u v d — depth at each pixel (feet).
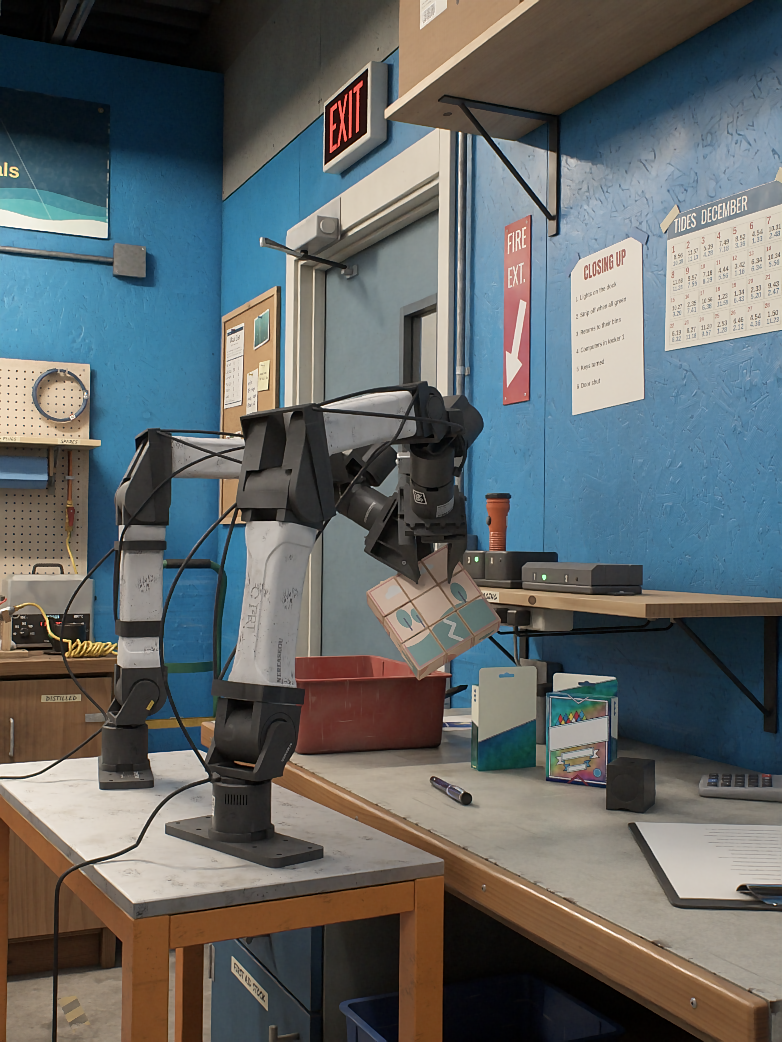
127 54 16.588
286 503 4.257
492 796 5.081
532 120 7.512
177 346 13.851
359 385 10.880
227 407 13.599
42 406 13.136
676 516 6.317
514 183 7.915
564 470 7.305
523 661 7.470
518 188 7.867
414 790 5.187
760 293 5.759
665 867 3.927
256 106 12.968
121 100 13.621
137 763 5.403
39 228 13.202
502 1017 5.842
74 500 13.265
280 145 12.223
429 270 9.616
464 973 5.900
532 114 7.370
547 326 7.512
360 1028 5.250
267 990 6.126
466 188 8.445
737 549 5.882
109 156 13.558
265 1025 6.144
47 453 13.152
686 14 5.991
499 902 3.875
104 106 13.534
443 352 8.684
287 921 3.789
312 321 11.648
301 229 10.810
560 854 4.141
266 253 12.566
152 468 5.379
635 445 6.655
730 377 5.952
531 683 5.765
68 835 4.337
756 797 5.045
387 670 7.042
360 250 10.846
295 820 4.610
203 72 14.018
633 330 6.681
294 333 11.630
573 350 7.228
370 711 6.129
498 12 6.358
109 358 13.529
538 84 6.923
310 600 11.570
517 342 7.820
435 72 6.879
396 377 10.154
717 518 6.021
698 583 6.145
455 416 4.995
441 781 5.183
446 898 5.864
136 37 15.770
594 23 6.106
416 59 7.193
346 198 10.427
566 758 5.377
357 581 10.840
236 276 13.518
